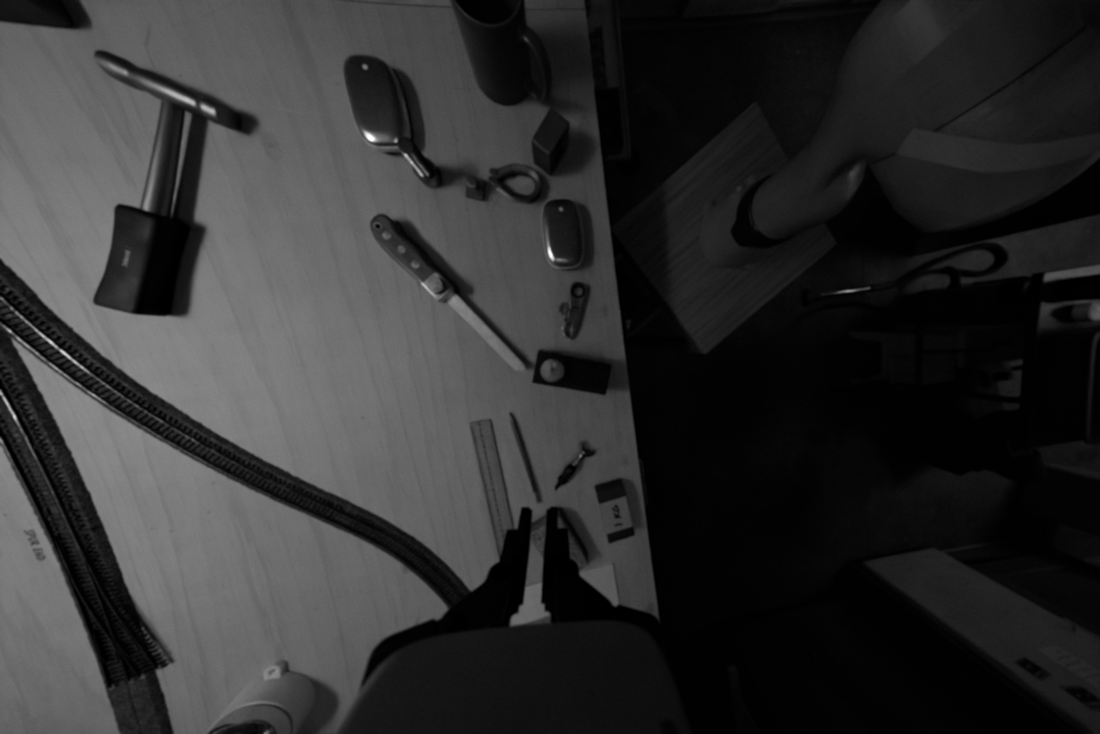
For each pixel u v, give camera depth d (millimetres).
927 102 268
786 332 1662
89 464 388
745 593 1851
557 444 468
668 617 1794
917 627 1610
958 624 1527
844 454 1821
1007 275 1802
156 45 348
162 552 411
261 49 358
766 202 447
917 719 1373
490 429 447
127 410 379
